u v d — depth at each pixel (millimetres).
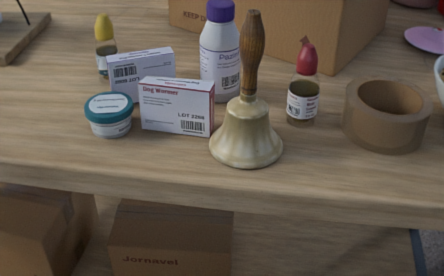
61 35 785
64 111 605
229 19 563
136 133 569
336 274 1216
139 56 587
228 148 523
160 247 1078
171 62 600
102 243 1291
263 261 1251
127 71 588
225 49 574
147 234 1108
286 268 1233
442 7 870
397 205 481
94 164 523
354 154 542
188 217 1153
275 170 519
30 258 1085
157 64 596
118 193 528
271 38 705
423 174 515
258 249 1283
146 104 552
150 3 893
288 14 668
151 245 1082
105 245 1285
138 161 528
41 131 571
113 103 556
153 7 877
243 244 1297
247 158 518
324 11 633
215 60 582
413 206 479
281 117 598
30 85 656
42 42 765
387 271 1220
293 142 558
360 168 522
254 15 450
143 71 595
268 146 525
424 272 1232
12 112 603
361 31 713
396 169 521
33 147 546
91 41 764
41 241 1036
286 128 579
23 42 741
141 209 1173
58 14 858
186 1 763
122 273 1138
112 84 592
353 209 492
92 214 1293
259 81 666
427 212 480
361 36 721
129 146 549
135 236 1103
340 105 621
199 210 1172
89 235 1289
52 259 1093
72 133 568
